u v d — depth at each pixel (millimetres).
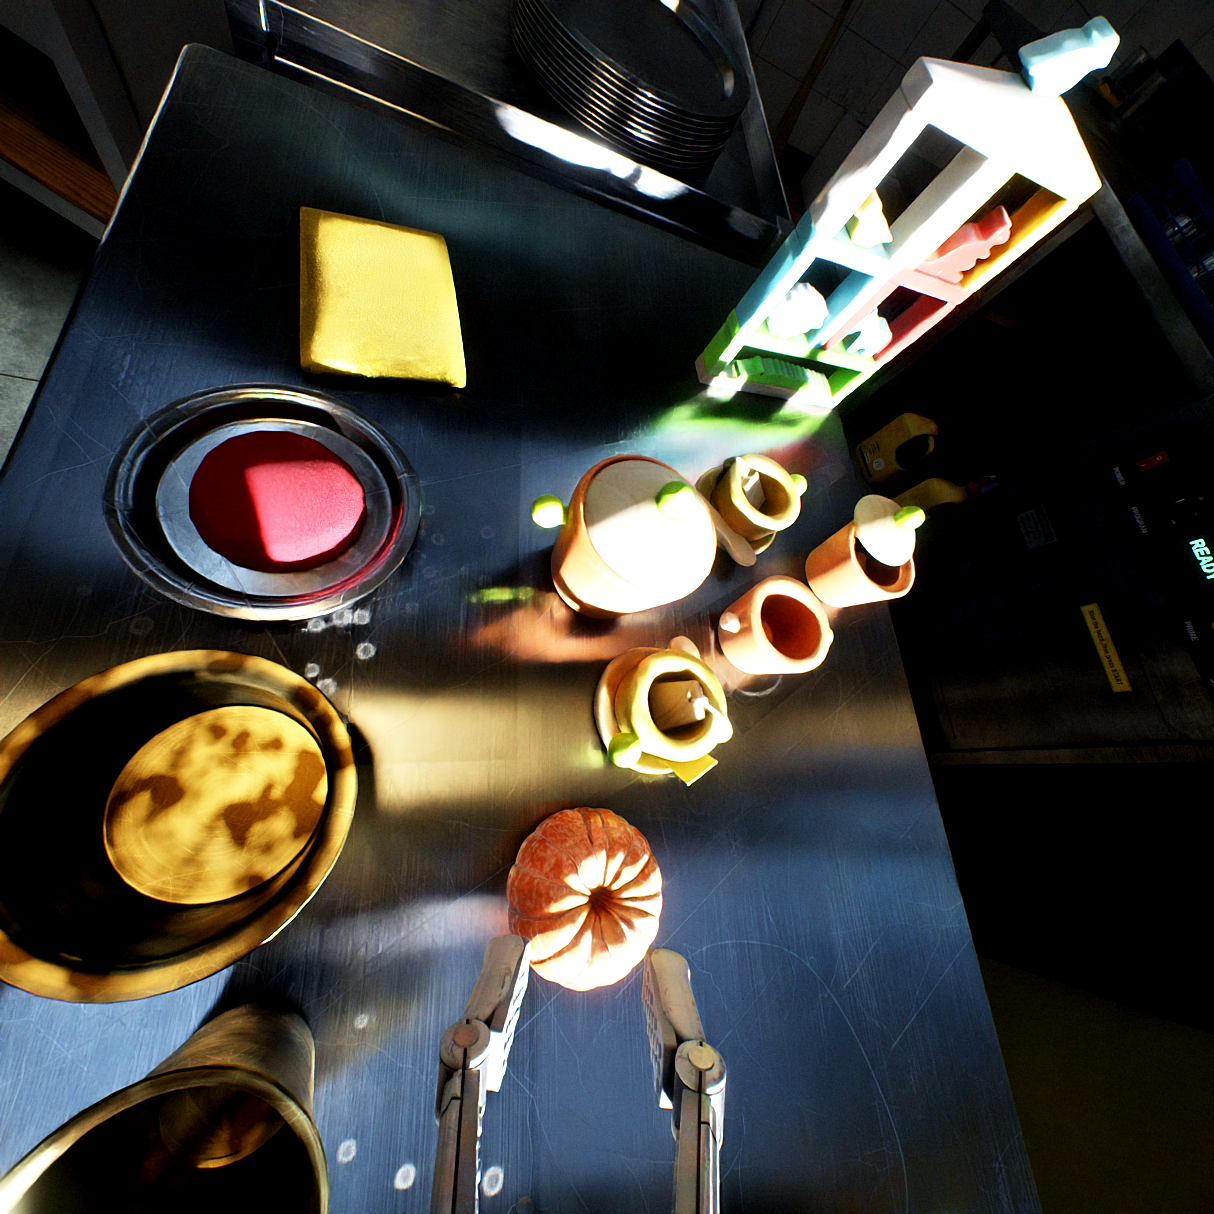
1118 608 1052
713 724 232
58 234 1057
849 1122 230
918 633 1466
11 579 182
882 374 1809
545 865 181
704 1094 107
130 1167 138
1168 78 1558
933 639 1423
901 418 1716
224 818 181
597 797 236
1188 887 1393
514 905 182
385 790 205
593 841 187
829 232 261
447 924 197
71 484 199
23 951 125
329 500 216
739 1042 224
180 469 215
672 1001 131
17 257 1011
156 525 204
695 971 227
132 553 189
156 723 177
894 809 302
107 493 193
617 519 198
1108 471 1085
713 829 253
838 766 296
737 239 477
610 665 250
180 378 228
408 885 197
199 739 186
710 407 361
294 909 146
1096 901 1579
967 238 284
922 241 275
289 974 175
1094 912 1552
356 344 258
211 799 182
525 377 305
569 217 372
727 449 353
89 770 160
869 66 2098
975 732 1298
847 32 1997
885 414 2064
